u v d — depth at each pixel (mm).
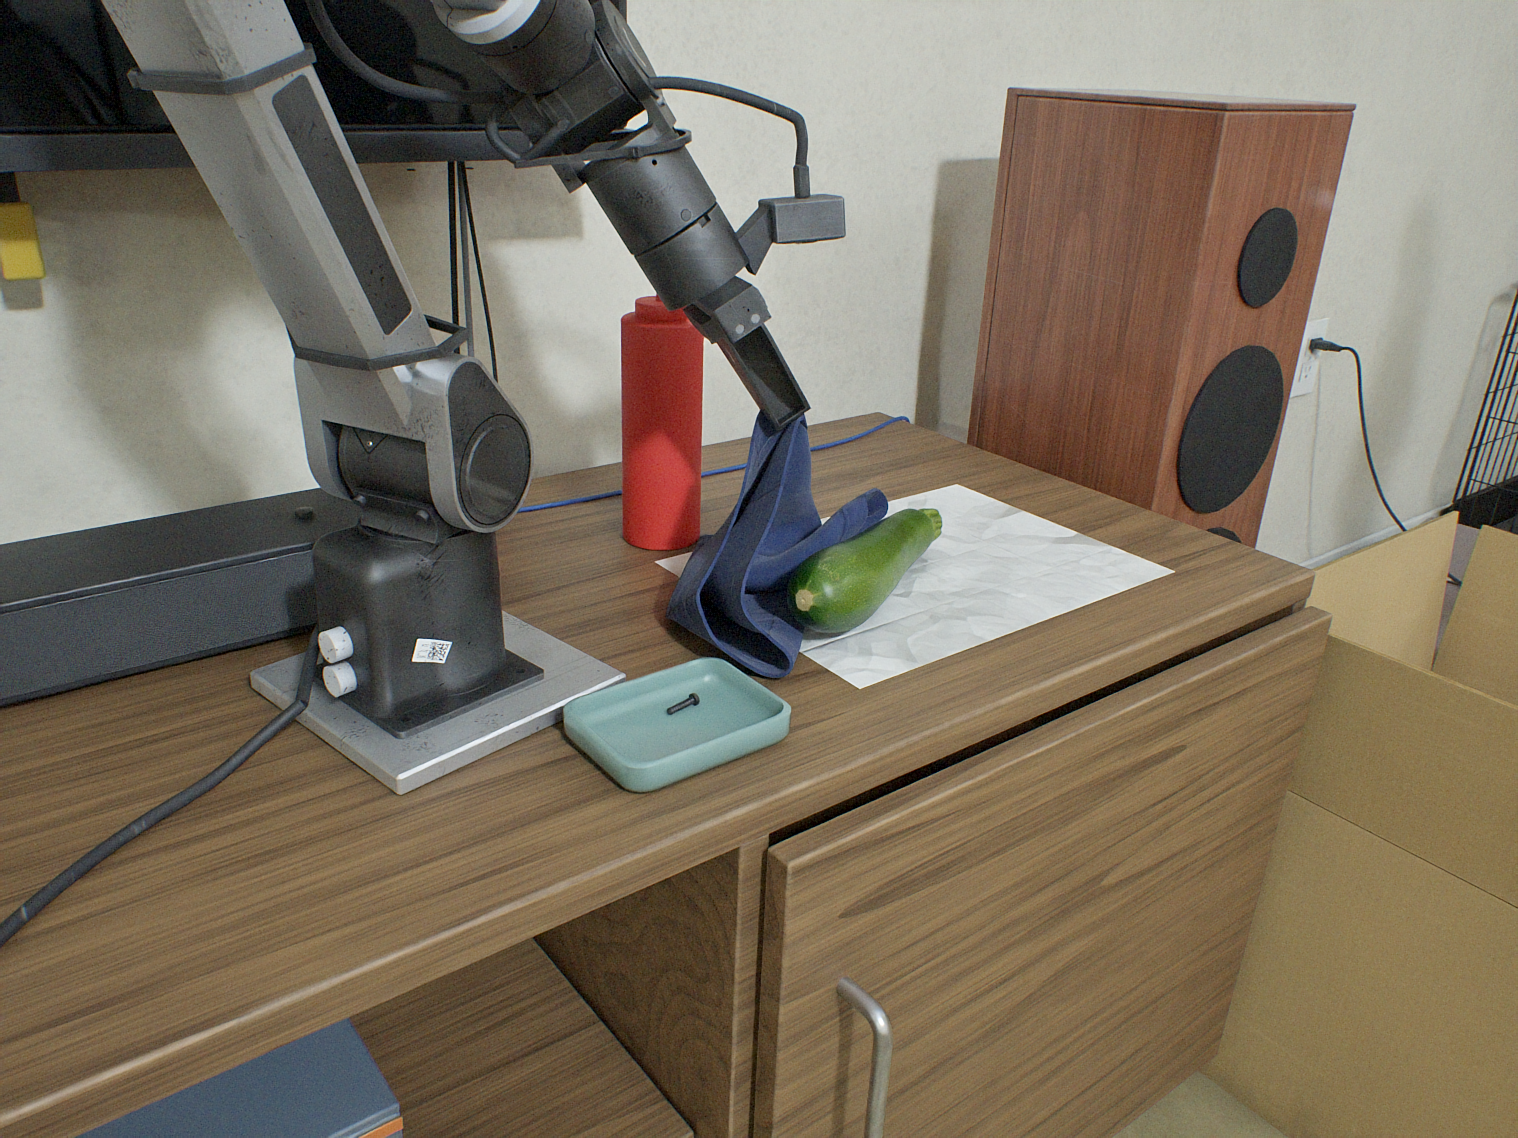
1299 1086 1003
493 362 877
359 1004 454
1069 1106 852
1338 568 975
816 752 599
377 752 563
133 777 556
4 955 448
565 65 585
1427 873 872
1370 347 1884
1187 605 778
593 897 511
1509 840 813
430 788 557
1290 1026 997
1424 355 2014
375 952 457
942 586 790
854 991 607
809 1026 612
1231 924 921
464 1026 732
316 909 478
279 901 482
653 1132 666
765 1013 604
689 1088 669
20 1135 388
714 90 642
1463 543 2032
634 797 557
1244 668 778
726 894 585
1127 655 719
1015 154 1050
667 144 632
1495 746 798
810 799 579
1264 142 930
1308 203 999
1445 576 1114
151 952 452
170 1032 417
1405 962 902
